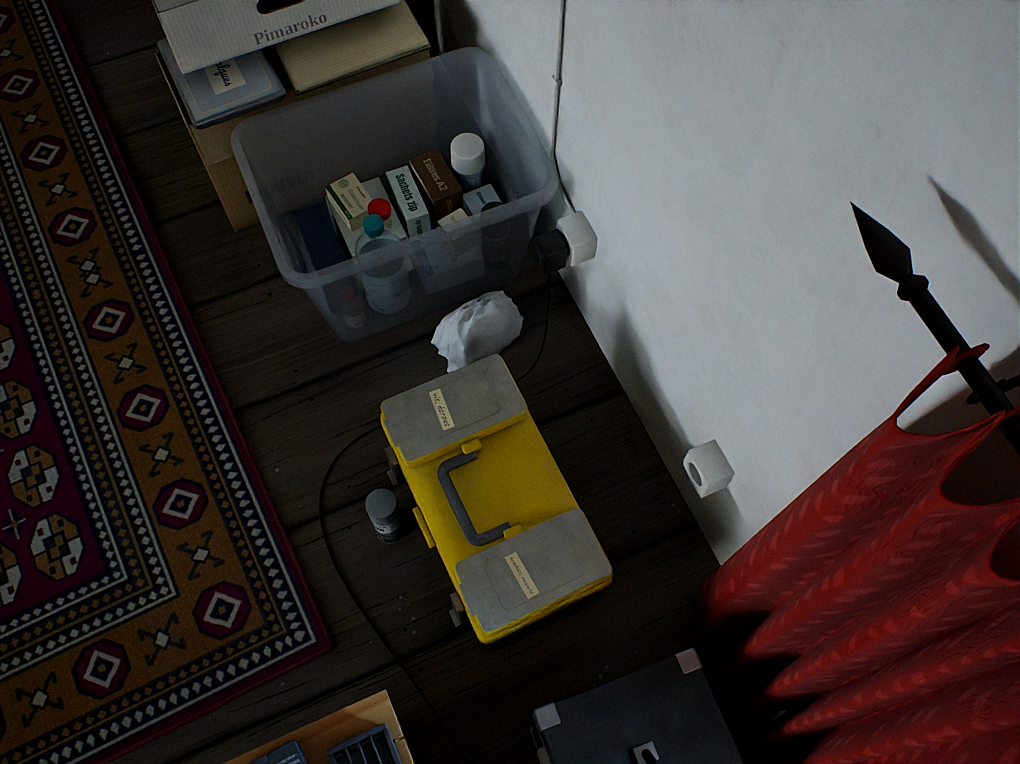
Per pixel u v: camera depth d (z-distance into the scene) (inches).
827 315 40.61
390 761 49.29
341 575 66.60
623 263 61.83
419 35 69.15
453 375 61.79
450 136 82.48
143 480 69.18
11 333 74.19
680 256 52.79
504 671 63.89
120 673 63.57
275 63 72.03
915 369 36.13
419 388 61.40
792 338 44.31
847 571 36.57
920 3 28.66
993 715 29.46
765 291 45.02
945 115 29.49
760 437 52.05
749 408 51.94
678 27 43.10
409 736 62.21
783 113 37.83
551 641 64.71
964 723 31.97
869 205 34.88
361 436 70.80
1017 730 33.65
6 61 85.68
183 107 74.52
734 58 39.67
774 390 48.20
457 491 60.01
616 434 71.00
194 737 62.15
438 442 59.86
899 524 29.95
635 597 65.96
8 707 62.65
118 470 69.48
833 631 48.39
